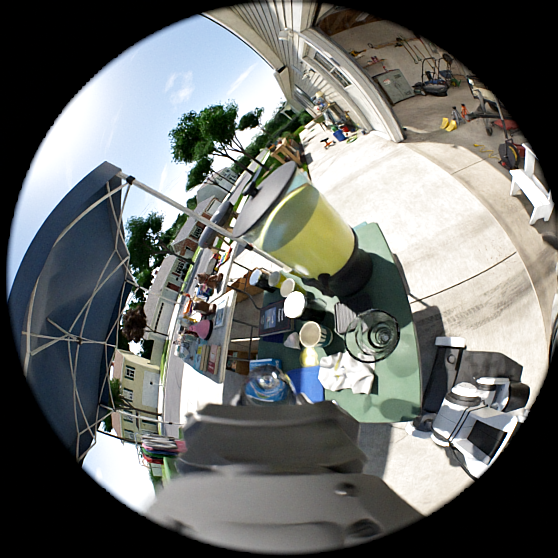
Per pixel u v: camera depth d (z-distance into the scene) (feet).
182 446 4.251
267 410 0.257
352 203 5.419
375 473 1.125
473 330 1.413
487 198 1.330
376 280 1.475
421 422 1.117
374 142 5.687
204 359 3.337
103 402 2.388
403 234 3.457
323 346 1.474
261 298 7.429
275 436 0.170
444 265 2.361
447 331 1.898
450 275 2.189
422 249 2.917
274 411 0.253
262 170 27.012
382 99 2.708
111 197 2.052
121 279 5.696
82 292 2.589
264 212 0.786
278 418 0.223
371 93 2.650
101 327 3.954
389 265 1.414
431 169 2.955
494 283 1.204
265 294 2.923
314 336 1.657
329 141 10.126
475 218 1.736
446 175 2.480
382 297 1.357
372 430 1.982
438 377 1.375
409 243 3.251
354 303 1.562
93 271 2.903
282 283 2.321
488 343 1.011
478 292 1.528
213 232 11.963
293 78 6.827
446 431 0.373
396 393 0.855
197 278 4.726
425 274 2.705
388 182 4.348
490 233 1.358
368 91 2.607
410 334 1.012
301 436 0.168
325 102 7.264
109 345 4.290
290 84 9.701
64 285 1.457
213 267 6.124
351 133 7.998
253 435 0.170
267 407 0.271
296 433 0.178
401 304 1.182
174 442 4.110
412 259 3.075
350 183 5.958
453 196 2.305
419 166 3.366
